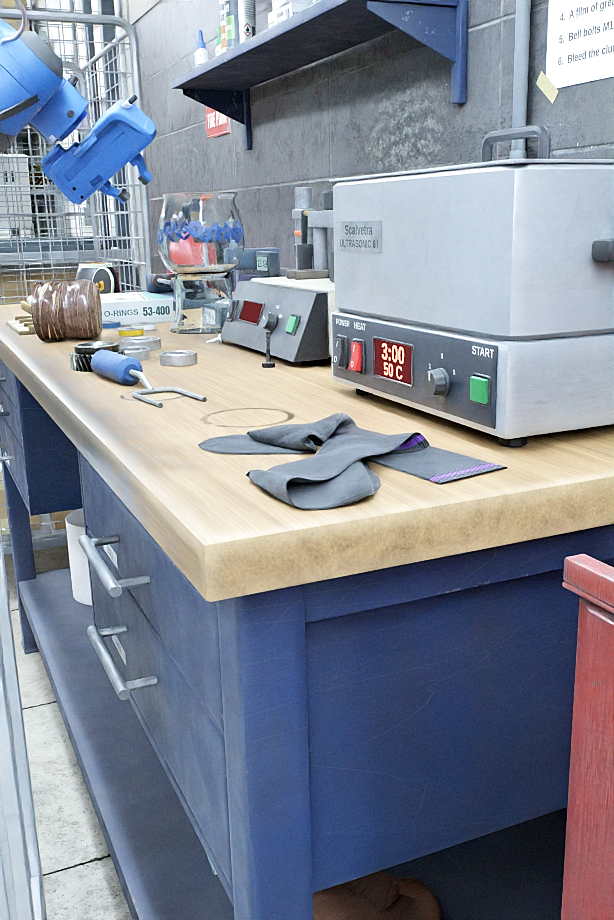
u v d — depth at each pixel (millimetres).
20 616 2391
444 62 1489
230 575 564
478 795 791
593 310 738
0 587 1256
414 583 667
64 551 3148
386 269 872
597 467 696
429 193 786
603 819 417
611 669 398
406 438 730
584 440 779
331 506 611
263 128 2223
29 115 1331
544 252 706
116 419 909
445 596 725
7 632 1274
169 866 1303
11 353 1441
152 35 2979
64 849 1647
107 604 1101
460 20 1412
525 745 800
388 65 1650
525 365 723
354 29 1566
